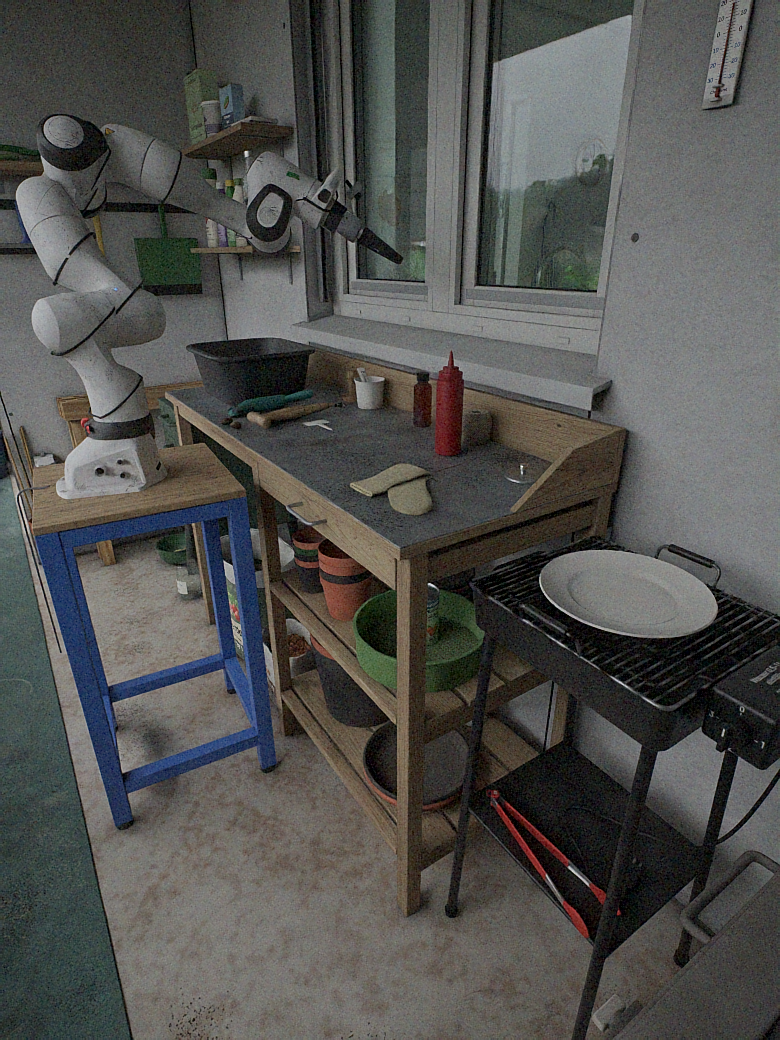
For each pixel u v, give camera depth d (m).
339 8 1.689
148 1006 1.082
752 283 0.850
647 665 0.851
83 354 1.132
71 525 1.109
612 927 0.845
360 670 1.162
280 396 1.558
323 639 1.257
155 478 1.285
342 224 1.303
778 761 0.983
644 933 1.189
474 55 1.328
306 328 1.947
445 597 1.300
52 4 2.036
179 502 1.190
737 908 1.118
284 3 1.699
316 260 1.975
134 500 1.198
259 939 1.186
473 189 1.424
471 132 1.388
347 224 1.294
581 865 0.996
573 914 0.901
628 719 0.722
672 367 0.980
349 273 1.972
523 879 1.294
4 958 1.155
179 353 2.650
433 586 1.230
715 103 0.828
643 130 0.930
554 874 0.982
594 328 1.203
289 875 1.307
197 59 2.301
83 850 1.363
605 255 1.172
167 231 2.460
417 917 1.222
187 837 1.395
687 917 0.715
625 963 1.139
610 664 0.854
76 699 1.832
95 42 2.132
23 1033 1.043
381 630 1.284
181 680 1.743
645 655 0.872
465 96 1.362
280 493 1.262
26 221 1.143
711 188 0.867
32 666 1.975
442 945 1.172
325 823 1.425
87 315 1.108
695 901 0.734
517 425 1.256
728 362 0.903
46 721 1.740
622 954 1.154
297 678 1.663
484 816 1.084
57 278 1.160
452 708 1.064
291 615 1.921
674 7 0.853
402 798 1.097
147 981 1.120
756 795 1.031
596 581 0.903
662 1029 0.592
